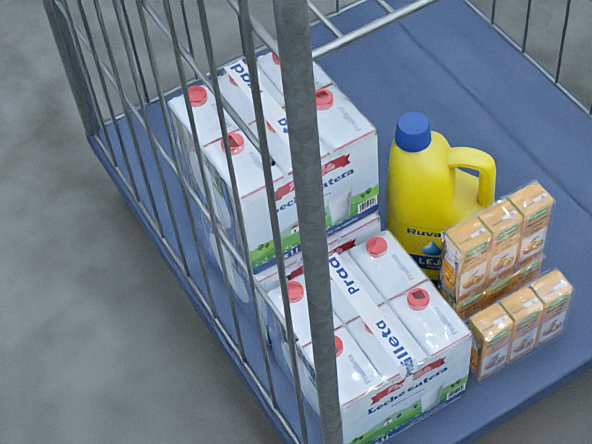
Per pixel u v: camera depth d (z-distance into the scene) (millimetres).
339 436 1199
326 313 984
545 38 2056
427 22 1885
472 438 1424
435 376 1343
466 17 1881
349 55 1859
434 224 1448
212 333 1581
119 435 1657
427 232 1464
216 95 972
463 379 1396
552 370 1445
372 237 1401
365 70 1833
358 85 1813
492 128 1719
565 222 1590
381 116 1765
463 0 1906
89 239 1899
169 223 1686
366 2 1936
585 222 1585
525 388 1435
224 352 1562
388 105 1777
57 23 1614
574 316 1492
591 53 2017
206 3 2239
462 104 1758
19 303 1834
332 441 1199
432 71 1812
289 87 750
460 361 1348
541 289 1387
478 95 1766
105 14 2259
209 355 1724
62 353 1762
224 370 1704
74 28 1523
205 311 1578
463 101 1762
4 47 2237
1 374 1751
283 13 694
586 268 1537
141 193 1730
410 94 1786
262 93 1335
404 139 1367
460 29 1865
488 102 1754
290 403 1469
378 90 1801
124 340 1762
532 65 1792
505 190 1641
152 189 1732
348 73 1833
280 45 722
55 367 1747
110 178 1979
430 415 1430
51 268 1871
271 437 1622
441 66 1816
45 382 1732
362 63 1843
